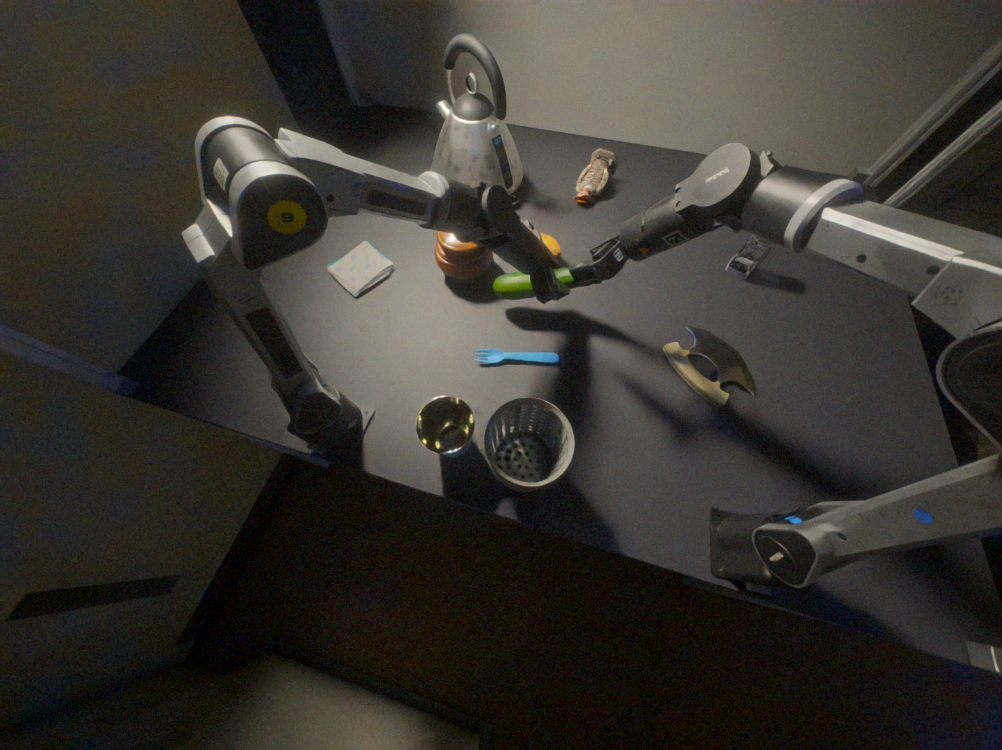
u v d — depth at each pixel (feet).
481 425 1.890
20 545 2.088
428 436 1.712
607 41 2.510
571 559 3.885
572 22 2.475
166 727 2.219
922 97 2.303
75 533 2.342
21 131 1.719
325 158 0.874
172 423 2.798
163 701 2.893
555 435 1.623
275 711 2.675
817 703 3.311
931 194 3.032
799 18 2.159
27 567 2.144
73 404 2.168
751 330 2.147
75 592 2.426
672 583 3.769
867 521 0.961
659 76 2.597
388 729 2.885
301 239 0.881
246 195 0.740
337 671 3.449
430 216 1.203
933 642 1.440
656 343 2.113
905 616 1.481
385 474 1.778
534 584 3.781
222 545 3.612
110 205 2.109
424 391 1.986
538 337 2.143
